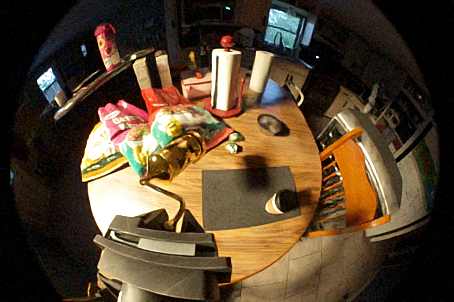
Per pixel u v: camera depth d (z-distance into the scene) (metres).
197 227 0.097
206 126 0.444
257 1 0.676
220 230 0.323
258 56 0.556
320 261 0.733
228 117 0.571
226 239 0.312
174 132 0.362
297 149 0.509
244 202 0.372
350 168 0.341
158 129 0.353
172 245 0.059
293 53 1.472
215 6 0.766
